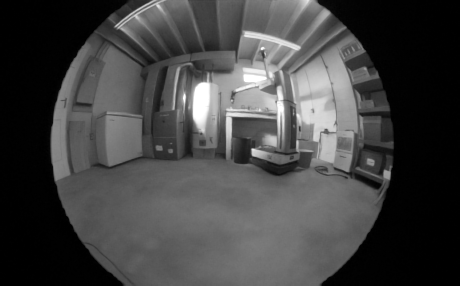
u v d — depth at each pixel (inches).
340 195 16.21
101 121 31.04
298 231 12.14
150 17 17.54
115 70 37.03
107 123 32.50
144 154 68.19
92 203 9.12
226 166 60.21
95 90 25.19
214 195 30.45
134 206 17.87
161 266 5.65
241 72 88.87
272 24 31.91
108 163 33.83
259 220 18.60
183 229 15.55
